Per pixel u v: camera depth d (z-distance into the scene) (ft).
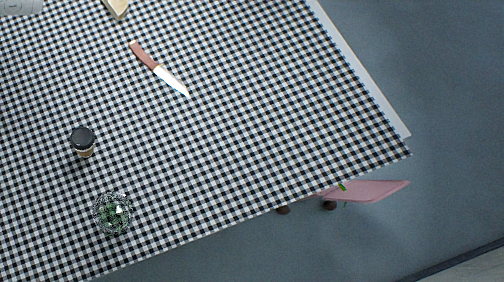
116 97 2.893
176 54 2.935
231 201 2.577
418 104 5.522
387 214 5.158
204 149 2.700
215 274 5.200
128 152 2.759
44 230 2.671
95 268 2.559
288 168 2.595
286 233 5.240
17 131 2.910
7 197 2.771
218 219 2.554
